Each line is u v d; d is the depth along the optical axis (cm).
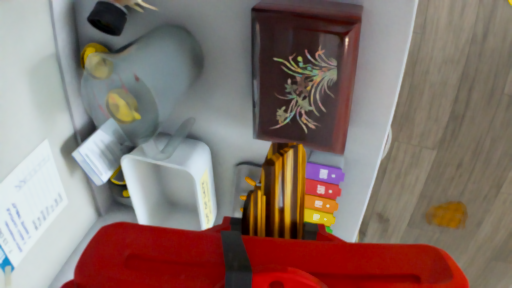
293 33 40.8
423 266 17.9
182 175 70.6
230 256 16.2
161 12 52.4
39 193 58.8
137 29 55.3
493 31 113.7
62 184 65.3
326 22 39.2
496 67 120.8
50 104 58.1
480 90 128.5
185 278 16.6
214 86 57.2
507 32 111.3
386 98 49.7
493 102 128.9
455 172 152.7
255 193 23.9
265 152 61.5
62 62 57.4
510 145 135.7
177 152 60.6
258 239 20.6
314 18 39.6
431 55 128.5
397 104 144.5
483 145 140.7
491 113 131.8
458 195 158.7
